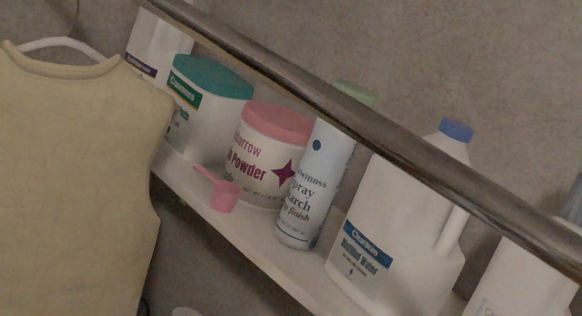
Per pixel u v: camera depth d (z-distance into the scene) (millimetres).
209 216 1004
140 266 978
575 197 779
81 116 790
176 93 1159
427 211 884
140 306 1490
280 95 1305
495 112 1013
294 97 510
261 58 533
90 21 1264
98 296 937
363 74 1179
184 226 1479
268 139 1030
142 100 852
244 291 1352
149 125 869
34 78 736
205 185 1080
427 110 1093
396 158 447
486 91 1024
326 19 1237
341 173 961
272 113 1081
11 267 809
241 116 1064
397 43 1134
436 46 1085
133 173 882
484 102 1026
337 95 487
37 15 1180
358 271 891
